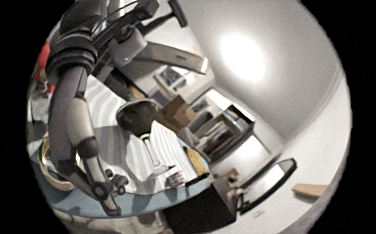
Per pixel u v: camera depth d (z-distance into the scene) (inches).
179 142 22.89
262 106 80.56
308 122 30.54
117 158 6.36
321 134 11.24
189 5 43.49
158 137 15.65
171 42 86.47
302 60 17.52
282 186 17.30
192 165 19.10
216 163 103.44
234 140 84.97
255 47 41.32
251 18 24.83
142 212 4.47
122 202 3.94
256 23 25.50
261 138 90.16
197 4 38.46
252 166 125.53
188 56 48.36
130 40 13.13
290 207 6.35
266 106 74.17
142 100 7.72
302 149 22.47
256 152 132.45
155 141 13.94
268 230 5.32
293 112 43.65
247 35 38.36
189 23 69.67
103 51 14.15
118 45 12.62
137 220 20.46
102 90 9.12
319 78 12.11
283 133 67.12
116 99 11.26
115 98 11.11
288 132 58.64
